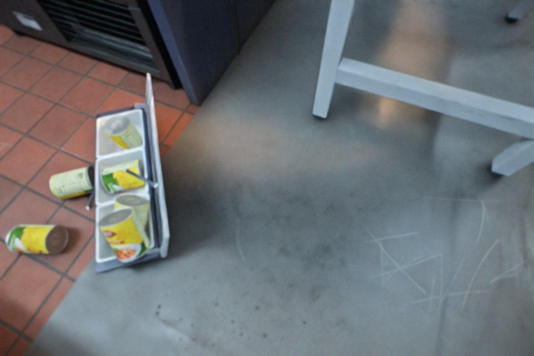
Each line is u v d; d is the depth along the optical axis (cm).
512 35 108.9
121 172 74.3
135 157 80.7
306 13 118.6
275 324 66.0
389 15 116.5
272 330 65.5
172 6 68.2
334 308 67.2
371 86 72.8
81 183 77.1
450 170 83.1
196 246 74.9
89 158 88.5
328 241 74.5
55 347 65.1
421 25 113.1
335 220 77.1
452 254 72.1
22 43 114.9
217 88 100.6
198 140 90.5
